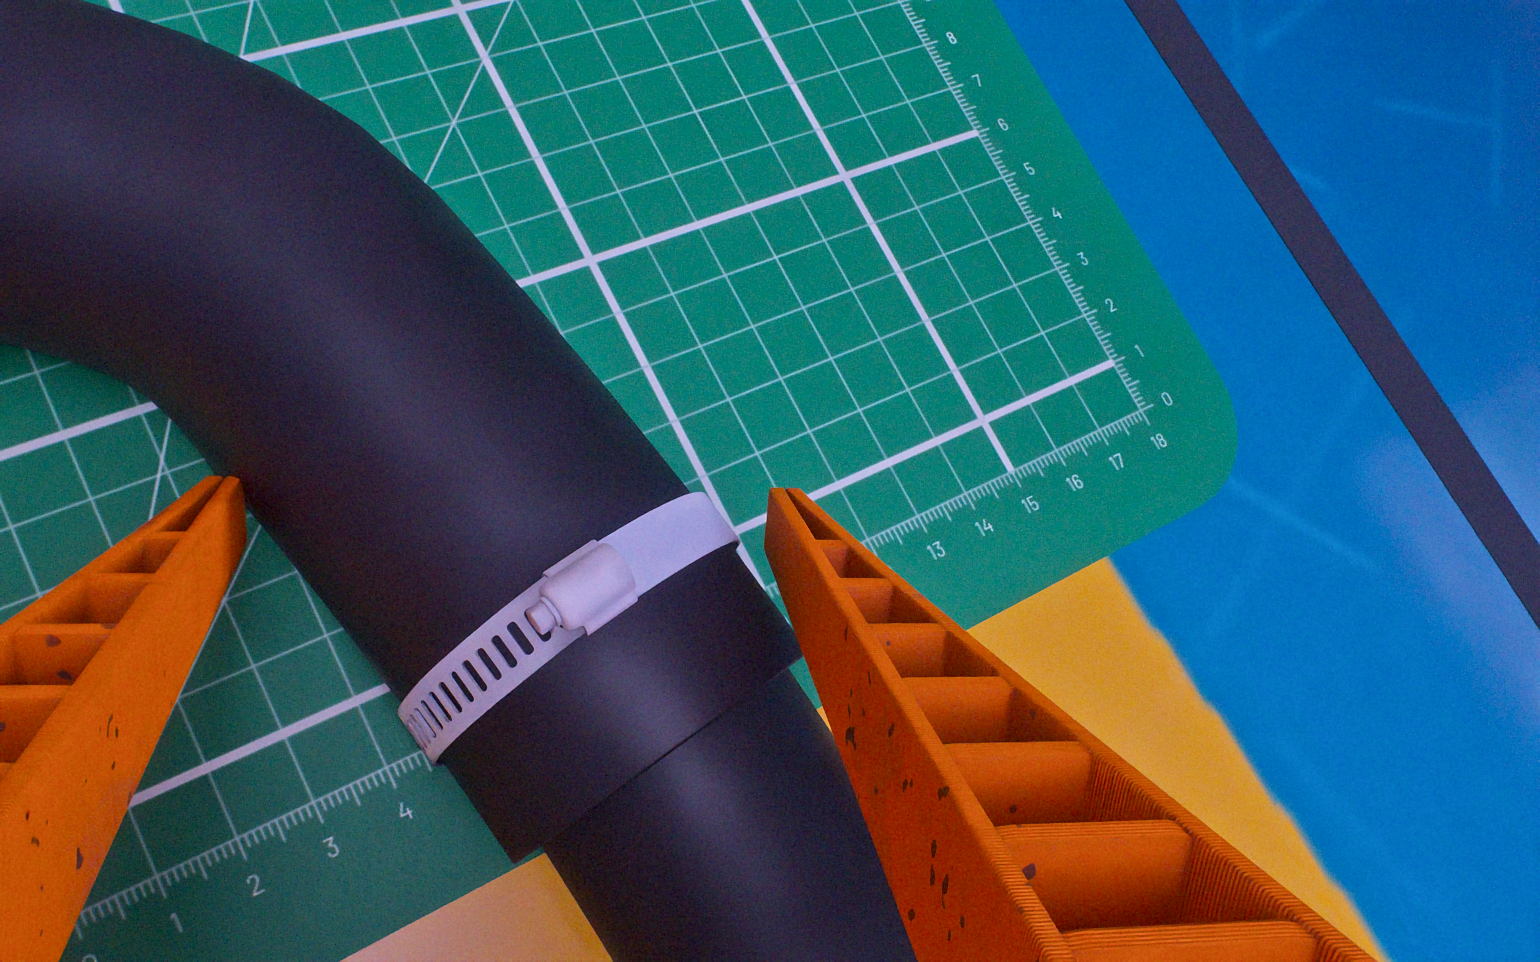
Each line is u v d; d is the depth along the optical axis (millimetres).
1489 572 245
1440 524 246
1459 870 222
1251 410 241
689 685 142
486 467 144
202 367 147
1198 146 260
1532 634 244
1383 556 239
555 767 140
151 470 178
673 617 144
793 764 147
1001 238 234
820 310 218
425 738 150
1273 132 267
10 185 143
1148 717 214
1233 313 248
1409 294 263
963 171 237
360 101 206
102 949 158
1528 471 257
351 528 145
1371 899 215
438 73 211
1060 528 218
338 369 144
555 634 139
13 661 109
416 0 215
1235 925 83
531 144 212
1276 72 273
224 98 151
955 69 244
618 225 212
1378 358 255
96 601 121
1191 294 246
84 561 172
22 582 169
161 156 145
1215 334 245
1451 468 251
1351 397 250
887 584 136
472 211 205
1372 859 217
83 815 98
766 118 228
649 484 153
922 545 209
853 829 148
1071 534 218
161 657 119
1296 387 246
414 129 207
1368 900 215
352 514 144
